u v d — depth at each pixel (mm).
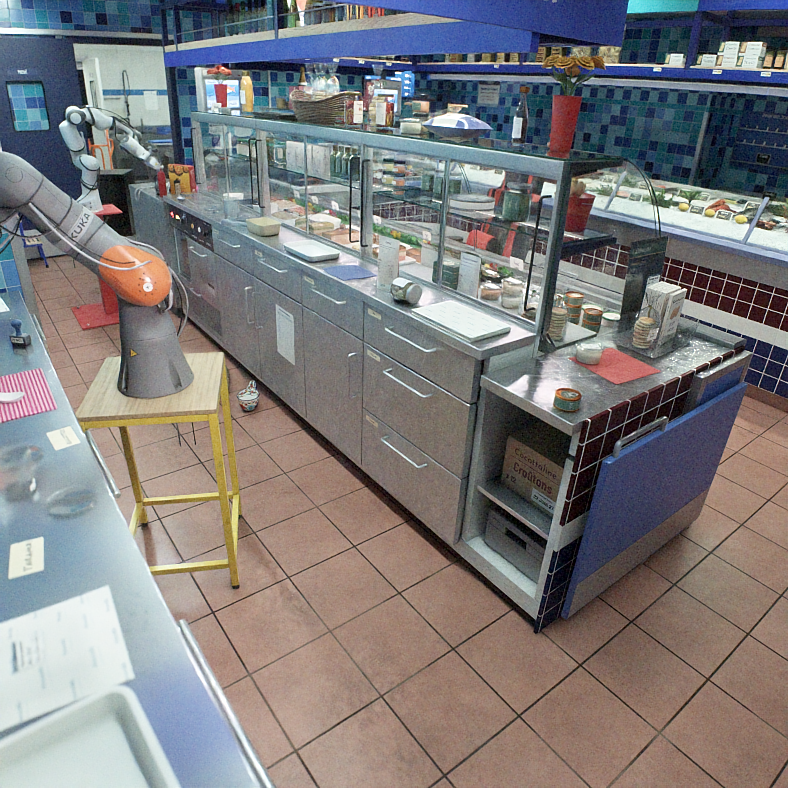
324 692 1739
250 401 3173
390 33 2225
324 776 1513
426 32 2072
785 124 5374
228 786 671
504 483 2028
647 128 5950
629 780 1524
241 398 3253
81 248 1525
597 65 1722
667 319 2027
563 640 1944
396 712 1691
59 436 1324
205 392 1816
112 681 783
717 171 5973
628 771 1546
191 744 714
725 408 2053
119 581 949
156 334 1731
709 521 2530
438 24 2015
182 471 2707
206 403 1755
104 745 702
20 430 1341
